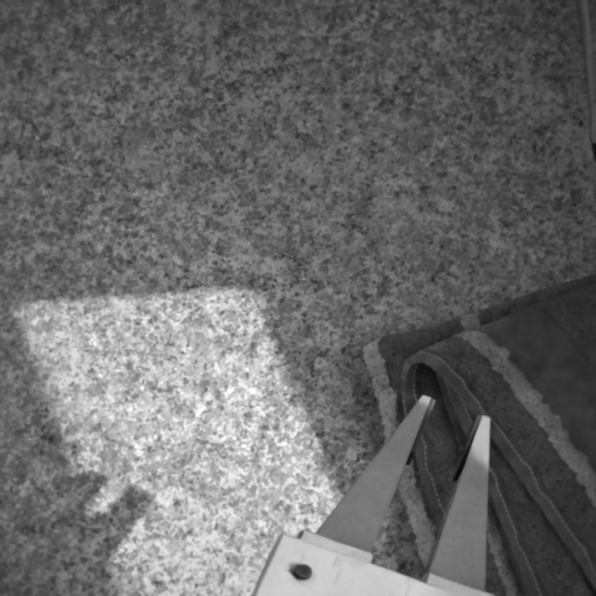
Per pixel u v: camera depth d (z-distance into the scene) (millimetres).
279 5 852
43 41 847
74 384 800
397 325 807
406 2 852
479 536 591
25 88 840
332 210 822
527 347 764
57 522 783
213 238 819
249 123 835
